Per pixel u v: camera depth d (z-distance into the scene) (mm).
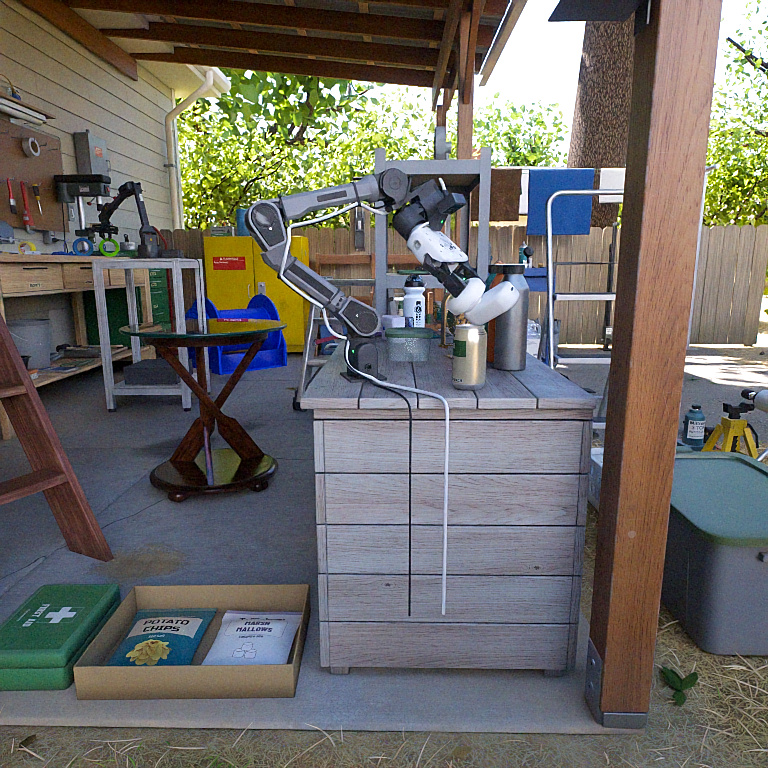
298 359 5358
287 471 2446
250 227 1139
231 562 1698
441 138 2425
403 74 5519
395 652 1196
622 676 1065
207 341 1981
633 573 1022
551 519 1127
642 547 1012
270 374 4627
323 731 1076
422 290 1984
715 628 1266
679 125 871
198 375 2285
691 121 869
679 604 1387
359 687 1193
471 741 1069
